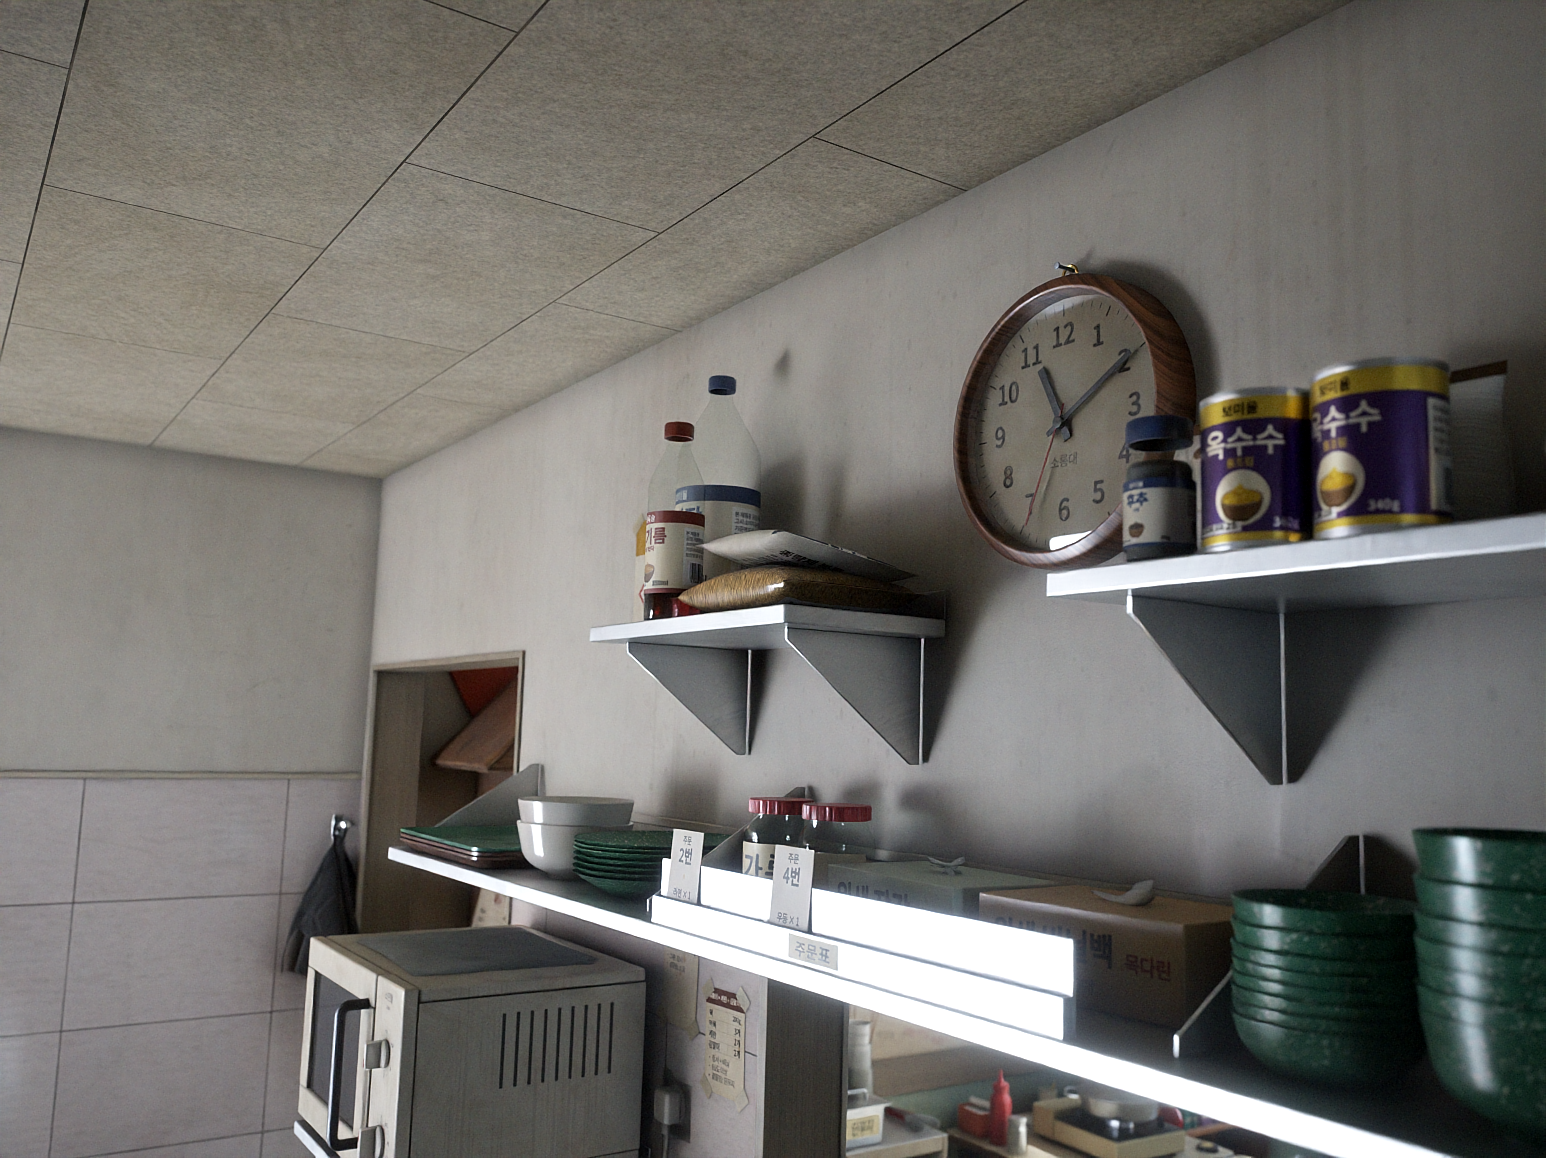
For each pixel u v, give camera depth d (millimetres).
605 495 1977
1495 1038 609
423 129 1223
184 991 2652
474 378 2097
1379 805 894
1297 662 957
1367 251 941
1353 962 701
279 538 2836
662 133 1217
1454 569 709
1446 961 636
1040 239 1229
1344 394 723
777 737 1523
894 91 1125
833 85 1118
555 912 1988
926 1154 3346
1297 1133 667
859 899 1010
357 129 1227
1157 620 888
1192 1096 722
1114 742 1096
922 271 1375
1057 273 1205
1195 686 905
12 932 2490
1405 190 920
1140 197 1128
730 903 1165
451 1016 1547
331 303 1741
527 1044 1598
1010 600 1217
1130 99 1127
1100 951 904
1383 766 894
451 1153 1533
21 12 1039
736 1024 1537
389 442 2594
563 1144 1614
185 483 2736
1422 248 906
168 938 2643
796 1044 1505
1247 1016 741
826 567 1276
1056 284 1155
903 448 1374
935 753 1286
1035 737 1173
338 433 2526
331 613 2886
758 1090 1485
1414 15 927
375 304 1740
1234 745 996
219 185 1365
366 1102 1588
